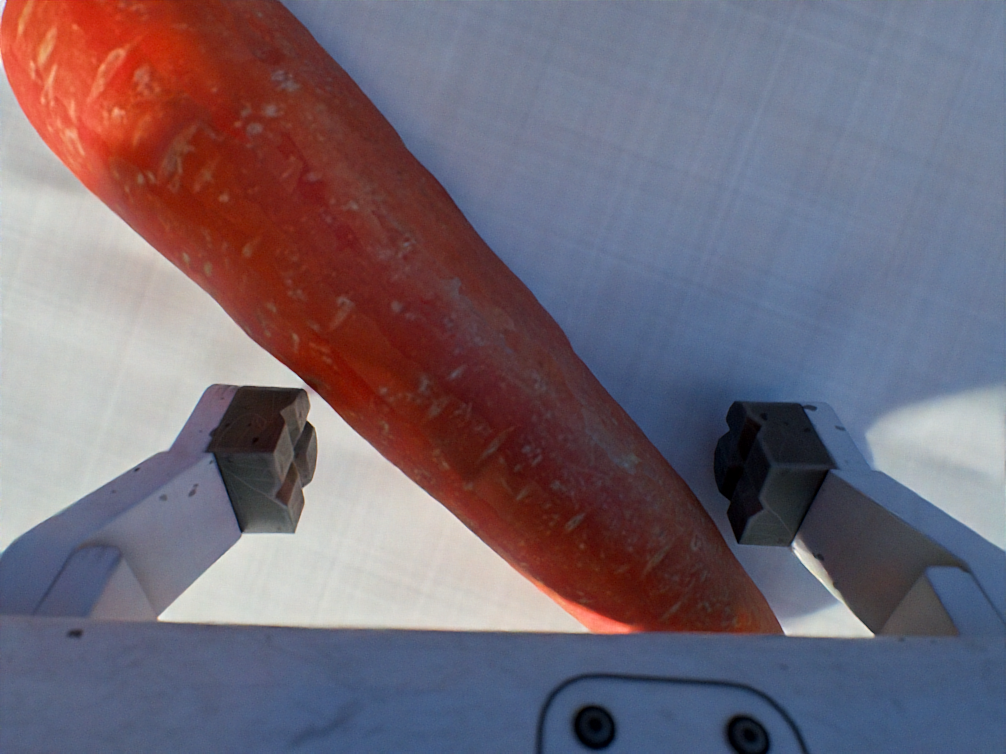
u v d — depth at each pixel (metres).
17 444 0.118
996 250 0.112
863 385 0.113
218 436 0.089
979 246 0.112
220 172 0.075
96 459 0.118
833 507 0.089
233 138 0.074
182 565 0.088
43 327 0.118
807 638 0.059
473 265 0.084
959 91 0.111
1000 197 0.111
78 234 0.117
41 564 0.069
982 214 0.112
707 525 0.092
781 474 0.089
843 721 0.052
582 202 0.114
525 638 0.058
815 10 0.111
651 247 0.114
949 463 0.113
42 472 0.118
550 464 0.083
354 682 0.053
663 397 0.114
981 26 0.111
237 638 0.056
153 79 0.073
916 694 0.054
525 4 0.113
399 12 0.114
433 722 0.050
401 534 0.117
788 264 0.113
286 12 0.085
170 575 0.086
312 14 0.114
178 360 0.117
